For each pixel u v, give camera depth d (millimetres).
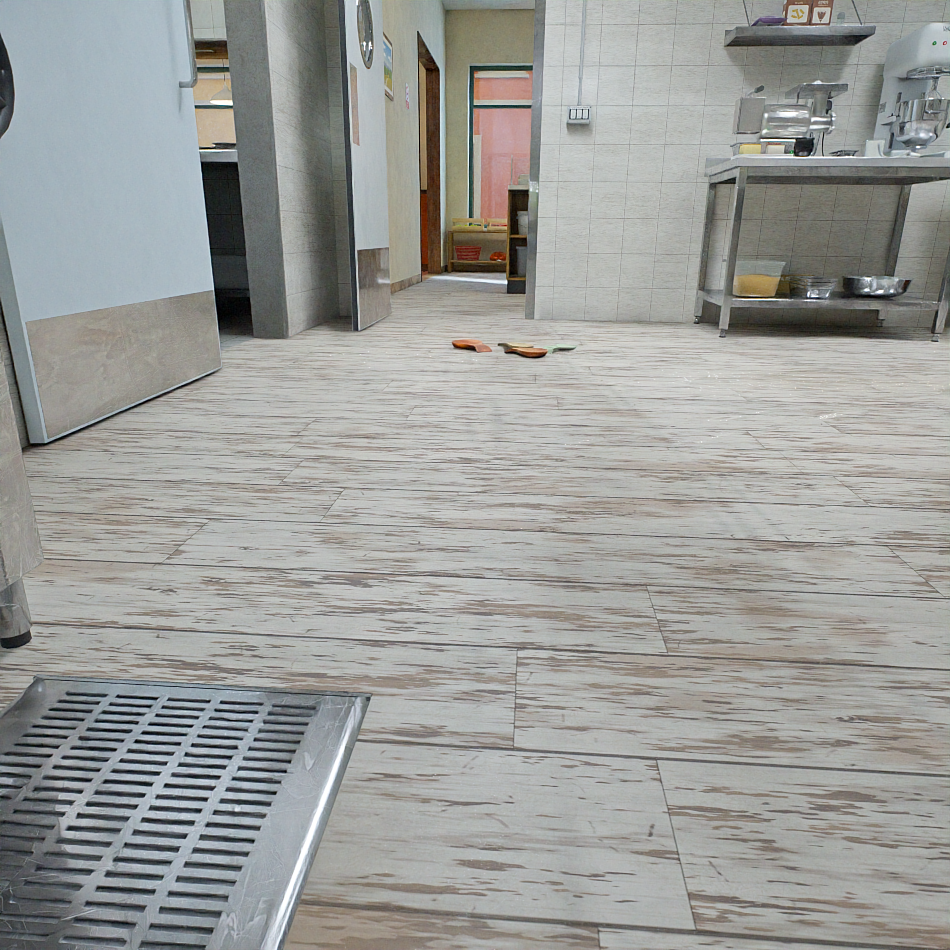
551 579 1088
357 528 1267
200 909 547
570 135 4081
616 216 4202
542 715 779
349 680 837
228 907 548
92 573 1090
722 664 876
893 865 598
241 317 4365
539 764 707
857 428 1973
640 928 541
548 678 845
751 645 918
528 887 574
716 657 891
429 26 7749
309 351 3146
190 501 1385
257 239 3362
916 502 1423
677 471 1594
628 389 2441
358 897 563
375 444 1772
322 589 1049
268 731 748
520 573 1106
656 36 3890
